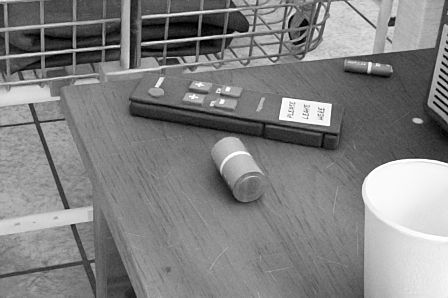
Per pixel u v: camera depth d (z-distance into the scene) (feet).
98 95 2.567
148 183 2.217
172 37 3.468
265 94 2.513
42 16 3.031
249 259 1.997
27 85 3.309
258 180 2.151
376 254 1.723
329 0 3.540
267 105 2.461
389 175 1.814
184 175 2.257
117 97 2.564
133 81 2.650
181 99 2.458
